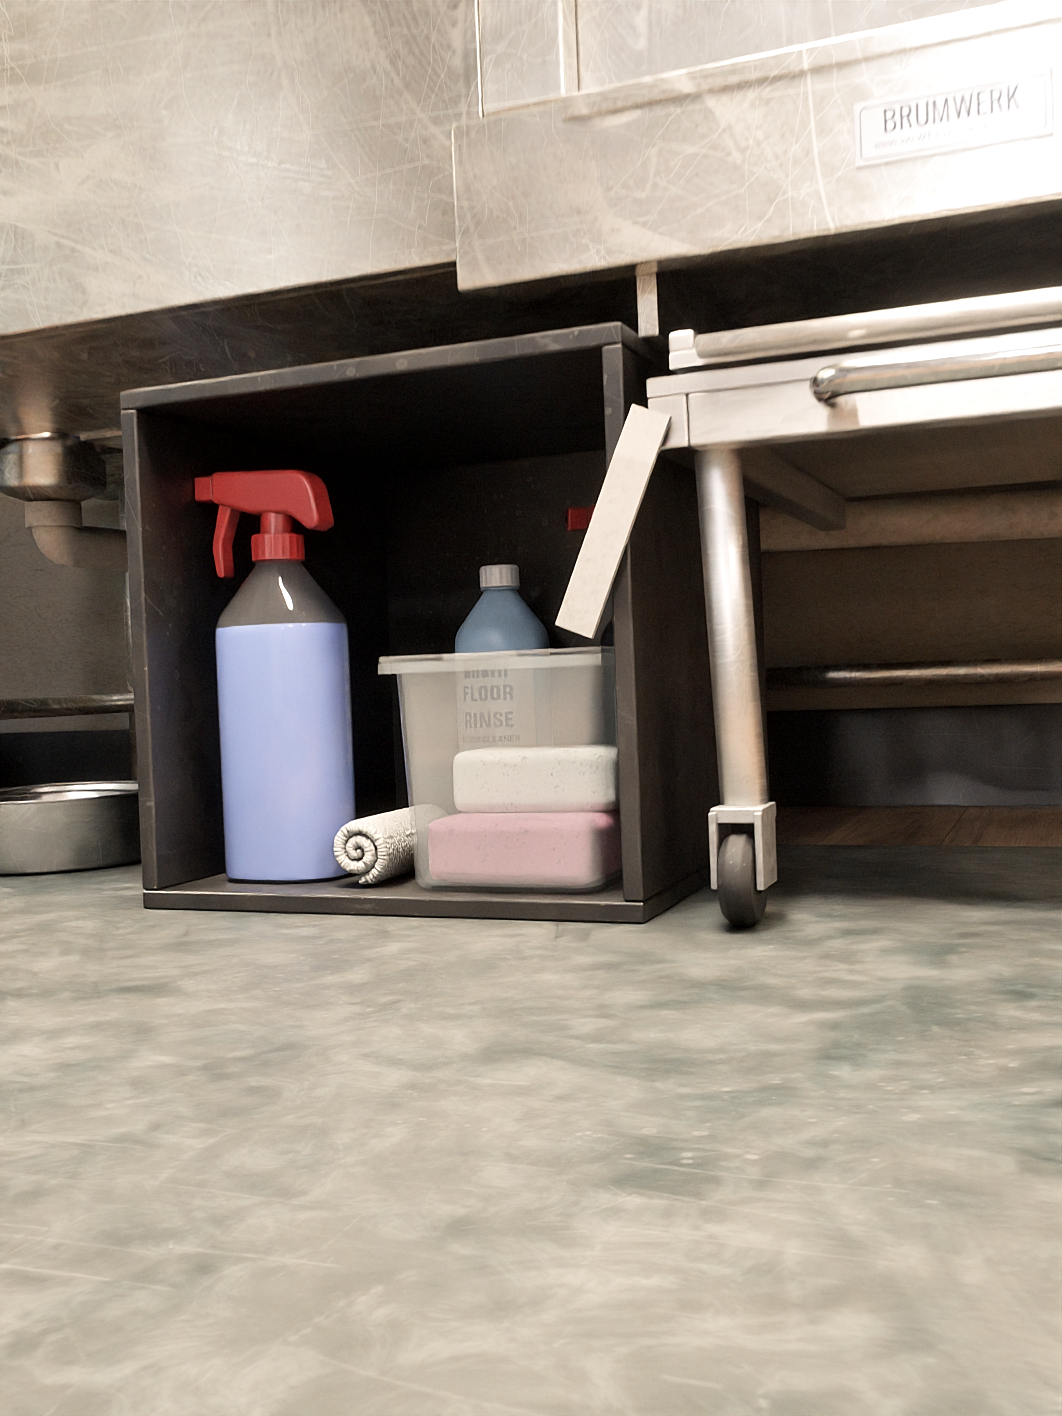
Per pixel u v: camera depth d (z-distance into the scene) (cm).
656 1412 25.4
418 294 85.2
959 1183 35.9
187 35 84.7
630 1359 27.4
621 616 74.4
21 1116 44.9
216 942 74.4
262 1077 48.3
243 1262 32.8
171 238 85.6
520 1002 57.8
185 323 89.7
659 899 77.3
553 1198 36.0
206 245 84.7
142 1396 26.7
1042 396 66.0
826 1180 36.5
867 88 69.6
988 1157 37.7
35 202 89.4
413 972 64.7
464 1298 30.4
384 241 80.1
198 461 91.8
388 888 83.3
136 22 86.0
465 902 78.4
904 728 139.8
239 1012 58.1
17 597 181.9
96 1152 41.1
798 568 143.6
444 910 78.9
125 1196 37.4
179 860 88.5
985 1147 38.5
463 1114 43.2
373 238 80.4
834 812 136.5
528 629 102.1
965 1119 40.9
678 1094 44.4
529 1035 52.5
